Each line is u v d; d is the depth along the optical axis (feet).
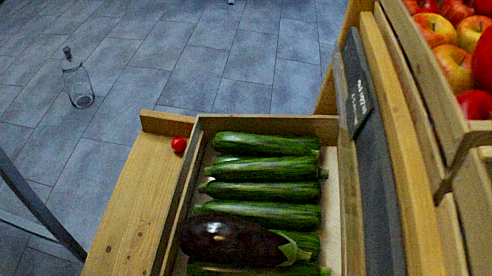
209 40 6.785
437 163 0.738
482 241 0.471
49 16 7.248
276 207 1.733
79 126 4.847
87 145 4.615
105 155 4.532
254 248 1.404
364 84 1.201
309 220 1.659
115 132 4.840
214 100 5.521
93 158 4.472
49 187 4.054
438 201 0.781
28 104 5.066
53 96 5.251
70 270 3.352
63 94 5.305
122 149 4.638
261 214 1.722
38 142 4.542
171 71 5.954
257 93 5.749
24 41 6.422
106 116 5.045
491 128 0.558
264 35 7.137
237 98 5.609
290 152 1.918
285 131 2.138
